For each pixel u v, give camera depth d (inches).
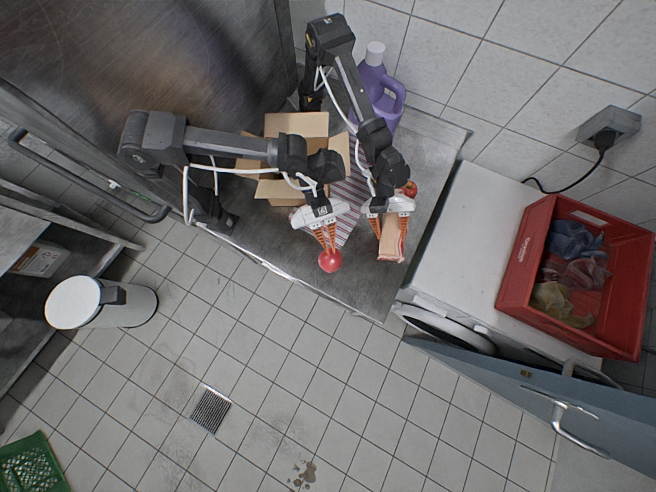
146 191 26.44
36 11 13.14
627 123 22.87
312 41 21.93
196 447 53.02
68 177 29.82
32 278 56.15
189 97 23.52
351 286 29.97
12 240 39.84
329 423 54.40
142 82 19.29
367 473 51.70
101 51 16.25
